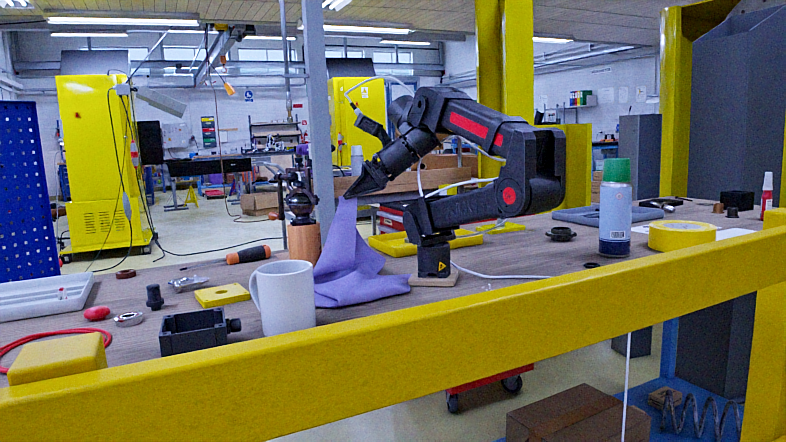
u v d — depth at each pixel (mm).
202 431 376
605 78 10189
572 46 10884
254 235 6146
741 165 1834
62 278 985
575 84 10945
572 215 1421
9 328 760
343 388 424
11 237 1597
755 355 868
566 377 2306
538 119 5610
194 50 12764
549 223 1435
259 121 13644
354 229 927
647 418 1332
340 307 808
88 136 5127
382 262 1016
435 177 2625
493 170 2694
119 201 5319
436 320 456
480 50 2574
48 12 4894
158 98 4759
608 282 549
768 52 1778
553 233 1210
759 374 863
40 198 1690
